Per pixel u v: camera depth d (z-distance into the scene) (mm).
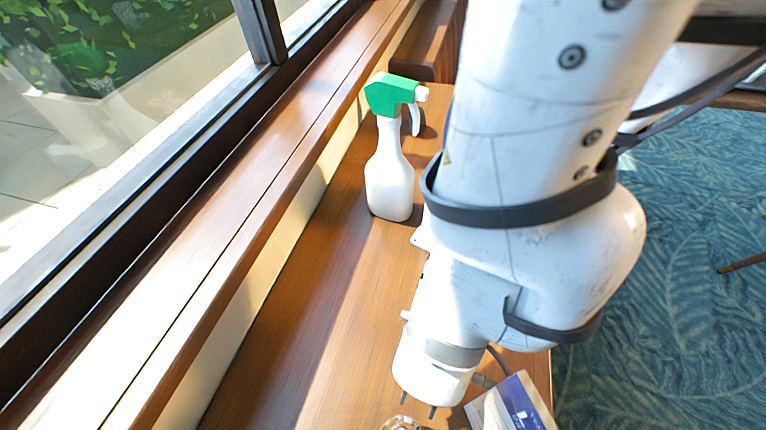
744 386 1051
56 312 303
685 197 1577
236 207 419
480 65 124
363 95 763
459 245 192
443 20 1096
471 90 134
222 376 428
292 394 408
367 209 603
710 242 1406
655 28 95
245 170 465
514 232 163
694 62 185
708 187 1611
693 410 1015
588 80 106
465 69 135
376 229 571
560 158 130
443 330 253
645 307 1235
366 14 845
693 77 193
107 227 348
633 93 115
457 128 153
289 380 418
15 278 311
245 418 393
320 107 564
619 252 156
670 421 1000
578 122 118
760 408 1010
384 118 423
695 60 183
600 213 155
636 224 156
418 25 1079
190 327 317
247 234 389
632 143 274
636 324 1196
